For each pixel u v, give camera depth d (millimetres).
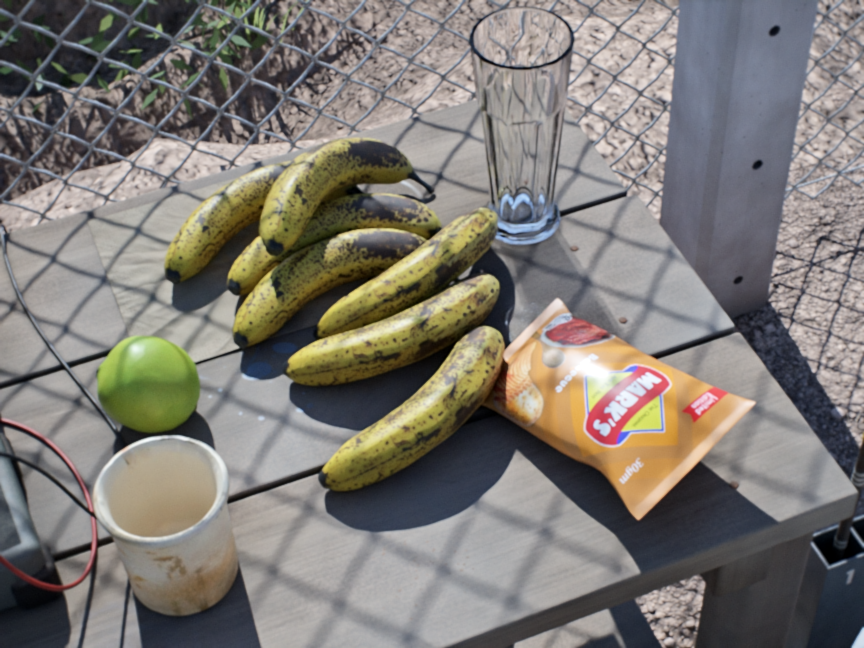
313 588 966
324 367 1059
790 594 1142
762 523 987
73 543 998
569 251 1170
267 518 1006
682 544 978
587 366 1021
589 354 1030
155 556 899
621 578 962
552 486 1015
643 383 1000
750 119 1704
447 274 1098
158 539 883
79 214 1222
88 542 999
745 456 1026
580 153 1249
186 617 955
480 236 1114
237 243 1189
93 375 1100
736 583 1044
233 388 1086
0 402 1086
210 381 1092
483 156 1252
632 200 1207
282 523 1003
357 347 1056
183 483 961
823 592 1436
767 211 1832
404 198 1173
